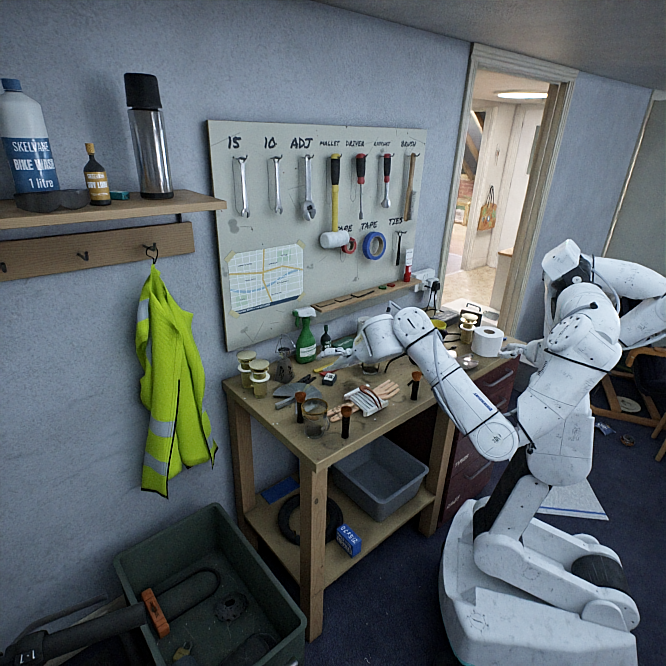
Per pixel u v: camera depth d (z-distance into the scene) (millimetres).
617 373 3405
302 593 1503
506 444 873
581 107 2622
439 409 1728
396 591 1762
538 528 1458
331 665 1513
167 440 1305
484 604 1346
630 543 2013
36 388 1147
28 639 615
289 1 1236
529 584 1351
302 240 1523
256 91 1262
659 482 2376
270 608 1412
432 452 1823
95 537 1422
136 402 1351
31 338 1099
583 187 3056
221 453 1660
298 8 1261
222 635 1403
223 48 1163
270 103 1303
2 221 790
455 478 1915
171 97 1120
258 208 1363
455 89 1825
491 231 5939
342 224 1622
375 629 1626
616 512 2175
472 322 1819
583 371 837
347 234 1572
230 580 1569
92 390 1247
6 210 858
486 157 5249
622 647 1261
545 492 1238
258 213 1369
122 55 1021
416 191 1837
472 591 1394
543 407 857
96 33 976
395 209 1789
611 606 1264
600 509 2183
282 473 1945
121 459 1386
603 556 1414
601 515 2149
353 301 1709
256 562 1399
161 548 1491
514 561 1329
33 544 1291
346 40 1401
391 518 1763
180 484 1580
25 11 889
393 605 1710
